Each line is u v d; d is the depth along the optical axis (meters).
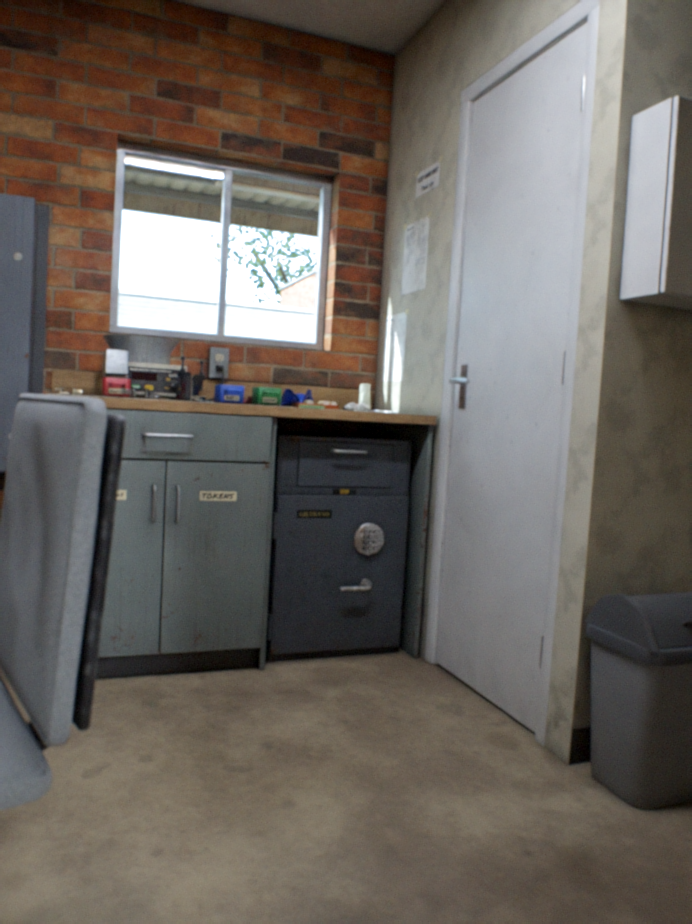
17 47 2.577
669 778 1.700
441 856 1.473
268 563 2.454
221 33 2.827
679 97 1.668
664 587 1.975
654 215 1.731
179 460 2.319
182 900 1.294
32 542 0.988
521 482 2.175
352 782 1.755
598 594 1.895
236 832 1.517
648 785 1.683
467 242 2.511
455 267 2.555
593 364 1.865
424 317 2.766
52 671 0.870
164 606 2.323
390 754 1.913
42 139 2.633
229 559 2.386
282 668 2.505
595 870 1.449
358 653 2.686
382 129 3.099
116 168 2.822
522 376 2.185
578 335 1.923
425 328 2.756
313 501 2.556
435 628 2.631
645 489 1.922
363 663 2.602
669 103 1.691
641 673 1.666
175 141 2.801
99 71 2.682
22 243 2.399
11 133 2.595
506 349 2.269
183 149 2.872
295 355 3.047
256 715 2.109
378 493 2.660
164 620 2.327
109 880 1.335
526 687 2.119
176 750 1.864
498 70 2.320
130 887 1.320
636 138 1.791
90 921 1.224
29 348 2.456
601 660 1.793
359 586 2.591
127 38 2.706
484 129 2.423
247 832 1.520
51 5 2.603
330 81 3.000
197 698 2.205
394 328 3.018
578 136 1.965
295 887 1.350
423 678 2.486
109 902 1.275
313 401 3.069
